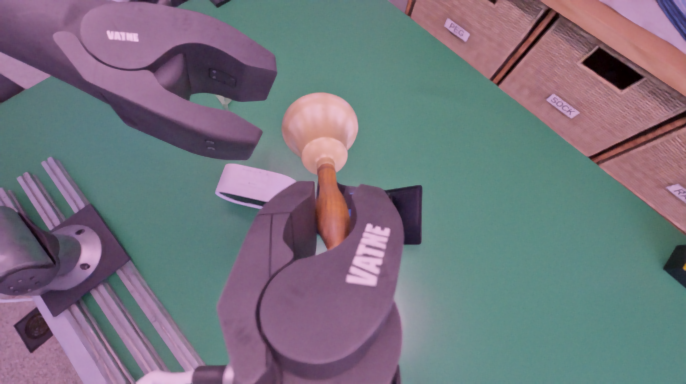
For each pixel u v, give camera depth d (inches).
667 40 18.31
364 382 3.46
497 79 28.60
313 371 3.31
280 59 24.53
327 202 7.70
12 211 14.40
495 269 19.68
